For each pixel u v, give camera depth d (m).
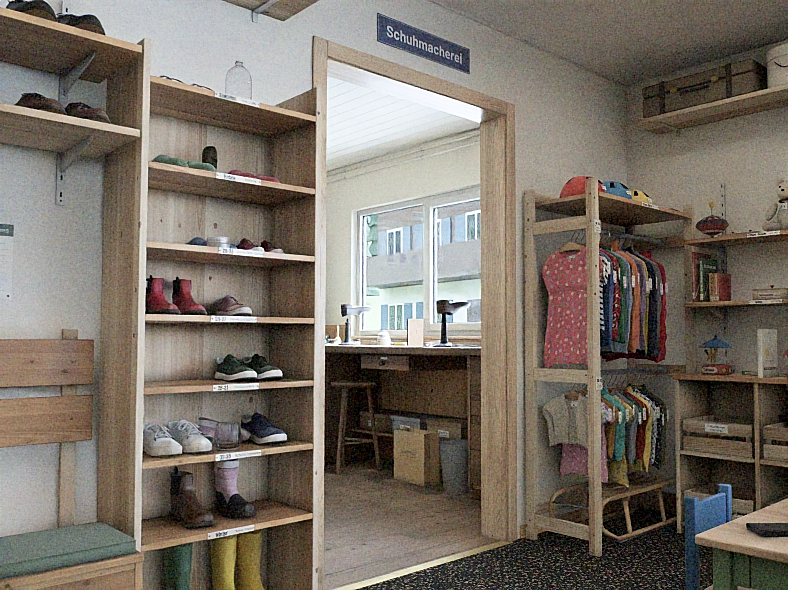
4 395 1.968
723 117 3.740
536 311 3.577
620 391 3.516
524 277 3.489
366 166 6.016
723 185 3.763
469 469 4.241
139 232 1.936
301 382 2.269
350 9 2.843
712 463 3.742
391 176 5.773
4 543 1.750
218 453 2.082
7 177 1.993
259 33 2.558
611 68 3.957
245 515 2.187
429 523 3.702
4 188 1.987
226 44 2.468
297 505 2.345
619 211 3.628
